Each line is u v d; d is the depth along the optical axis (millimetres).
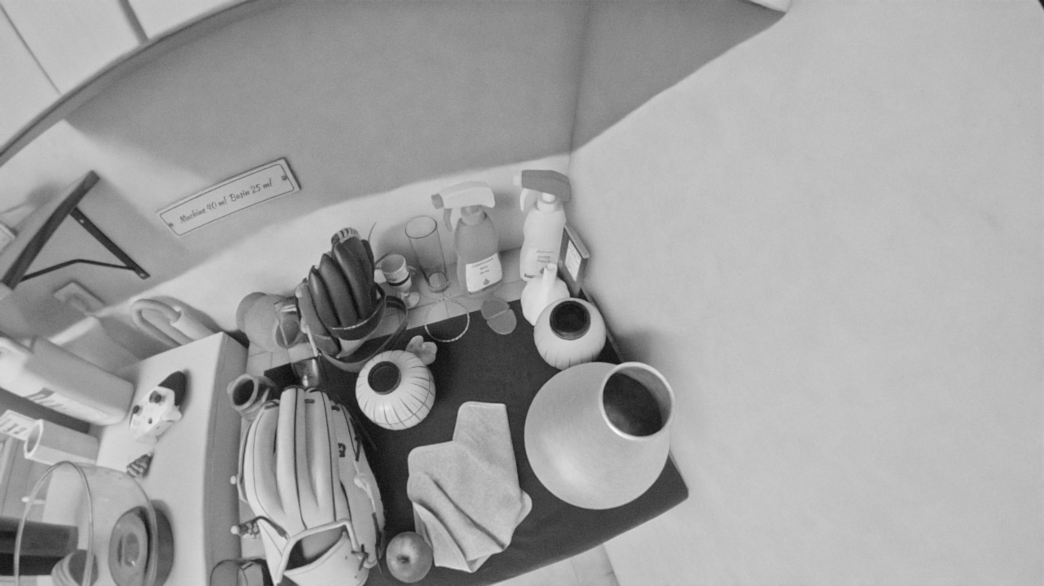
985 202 67
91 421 325
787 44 143
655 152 330
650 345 466
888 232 127
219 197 354
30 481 289
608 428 259
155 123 237
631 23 275
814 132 154
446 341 567
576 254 488
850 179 142
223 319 550
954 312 94
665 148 312
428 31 307
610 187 450
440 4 283
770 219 217
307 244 503
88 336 389
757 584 285
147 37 62
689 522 442
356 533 315
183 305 472
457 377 531
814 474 210
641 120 332
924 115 84
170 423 374
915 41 70
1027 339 55
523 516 407
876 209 131
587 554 1043
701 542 412
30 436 212
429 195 521
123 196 273
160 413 353
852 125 127
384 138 408
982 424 78
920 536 107
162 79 207
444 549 359
